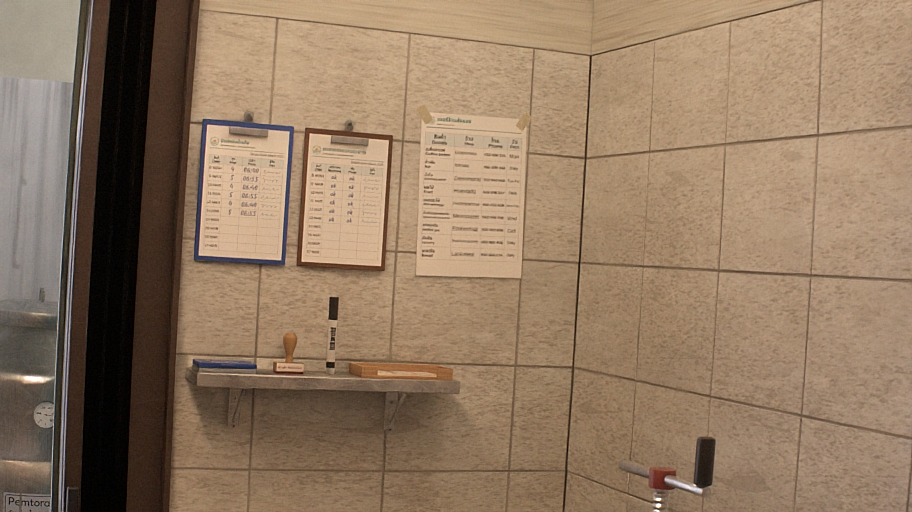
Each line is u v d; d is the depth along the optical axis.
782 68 1.988
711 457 1.628
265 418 2.375
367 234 2.430
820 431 1.846
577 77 2.590
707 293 2.153
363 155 2.425
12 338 3.331
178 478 2.319
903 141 1.716
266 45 2.370
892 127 1.740
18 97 3.919
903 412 1.680
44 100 3.947
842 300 1.820
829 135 1.873
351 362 2.394
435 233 2.484
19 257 3.926
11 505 3.207
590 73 2.732
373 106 2.442
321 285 2.411
